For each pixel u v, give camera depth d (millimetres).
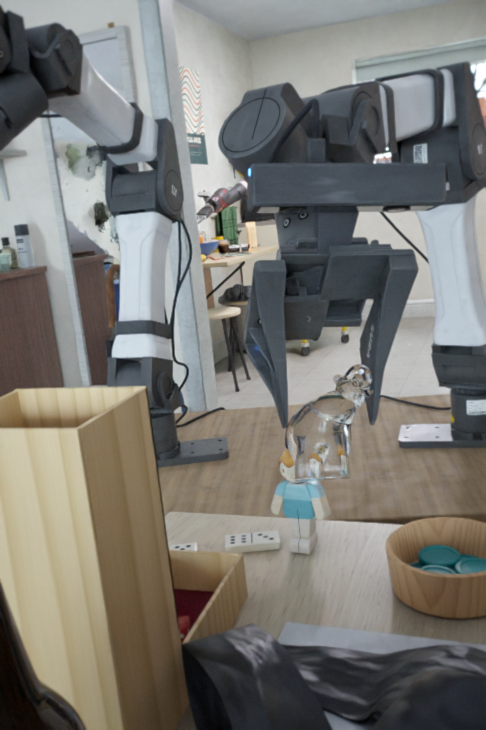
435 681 274
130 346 953
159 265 983
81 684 365
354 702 422
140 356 947
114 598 358
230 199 4496
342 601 532
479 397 922
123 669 365
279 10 4990
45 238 2581
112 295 2156
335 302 570
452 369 910
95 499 343
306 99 606
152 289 963
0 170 2549
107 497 354
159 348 958
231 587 518
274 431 1084
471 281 852
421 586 499
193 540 654
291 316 549
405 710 268
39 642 367
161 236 981
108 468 356
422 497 802
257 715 356
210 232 4942
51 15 2374
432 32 5336
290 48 5699
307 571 580
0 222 2629
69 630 359
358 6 5119
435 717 261
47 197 2539
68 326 2637
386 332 518
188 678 429
